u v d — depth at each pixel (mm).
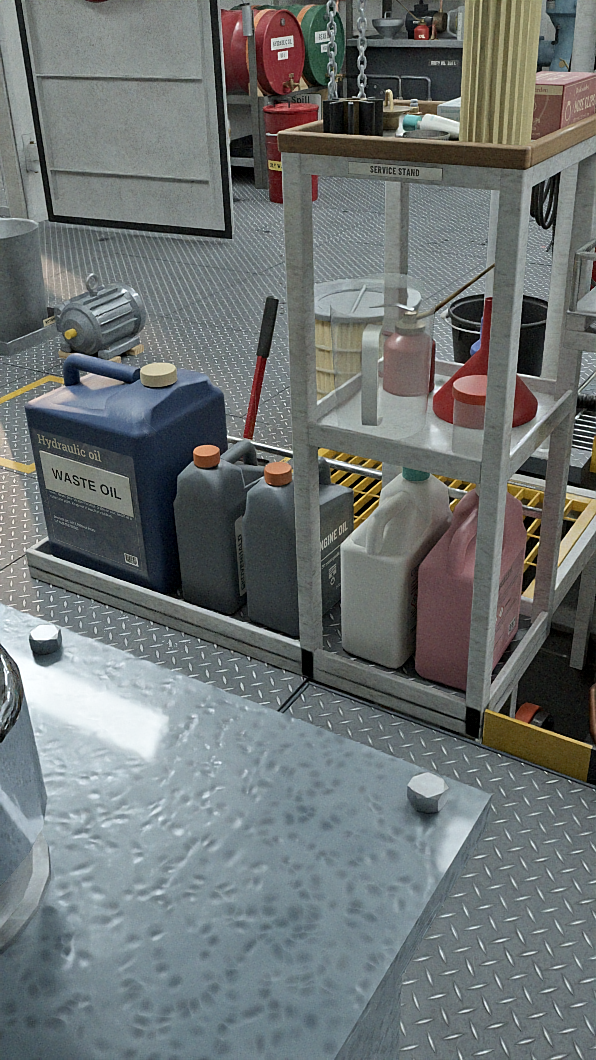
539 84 1148
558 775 1389
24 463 2310
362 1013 226
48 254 3970
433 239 3985
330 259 3773
